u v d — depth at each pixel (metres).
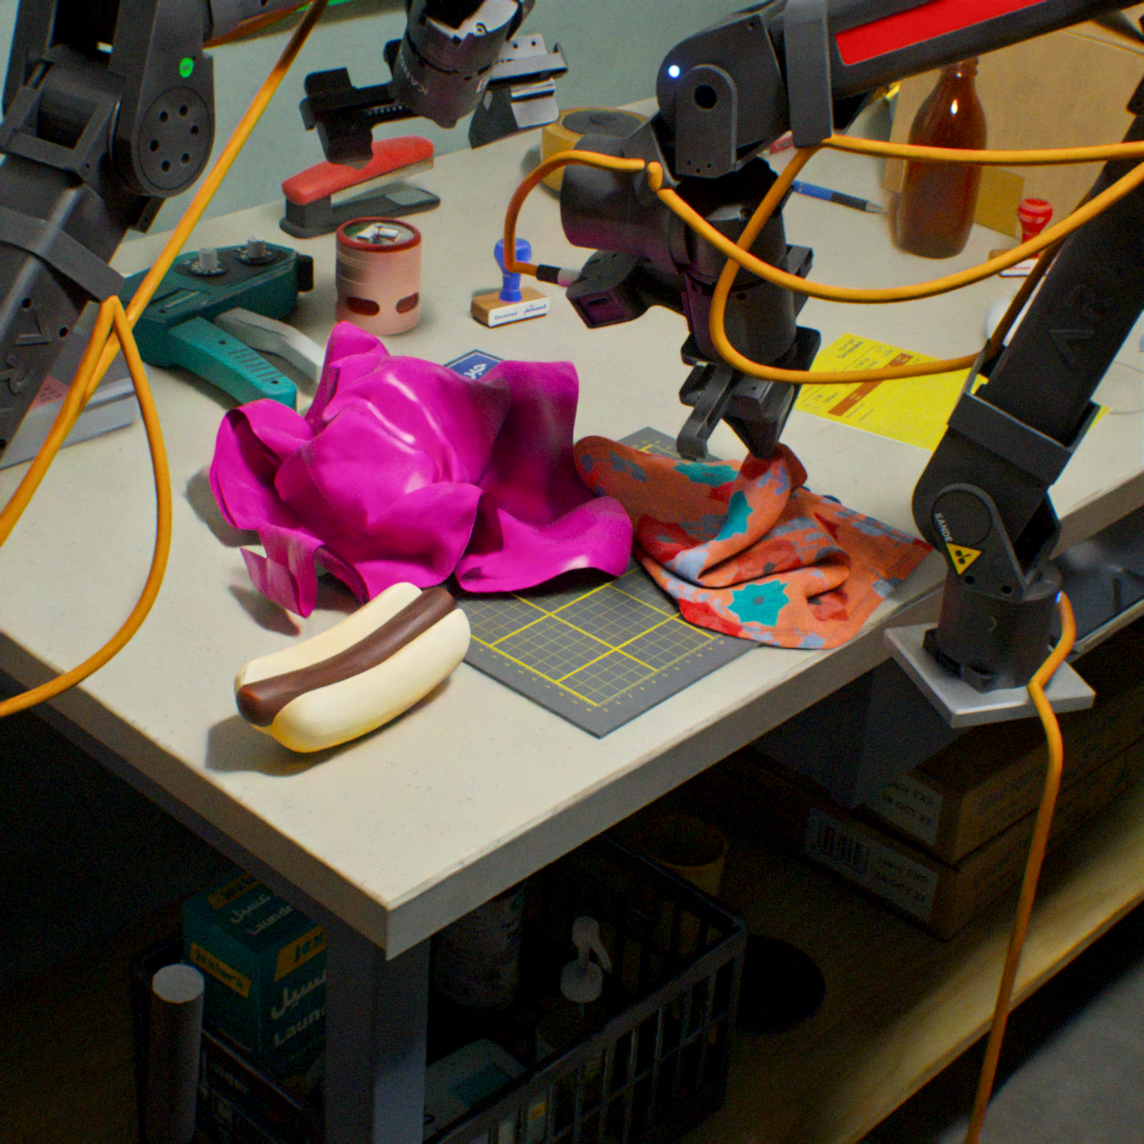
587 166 1.107
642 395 1.455
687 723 1.104
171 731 1.072
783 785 2.020
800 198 1.823
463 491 1.156
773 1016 1.835
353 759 1.059
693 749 1.105
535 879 1.998
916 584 1.246
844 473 1.368
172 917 1.920
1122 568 1.463
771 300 1.120
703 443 1.120
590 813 1.055
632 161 1.077
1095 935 1.987
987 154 0.979
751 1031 1.827
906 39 0.995
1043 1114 2.066
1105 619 1.488
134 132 0.939
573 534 1.230
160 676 1.115
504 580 1.198
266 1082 1.470
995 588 1.085
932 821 1.900
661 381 1.477
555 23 1.918
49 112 0.961
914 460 1.390
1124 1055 2.147
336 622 1.173
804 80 1.018
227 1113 1.608
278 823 1.010
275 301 1.515
